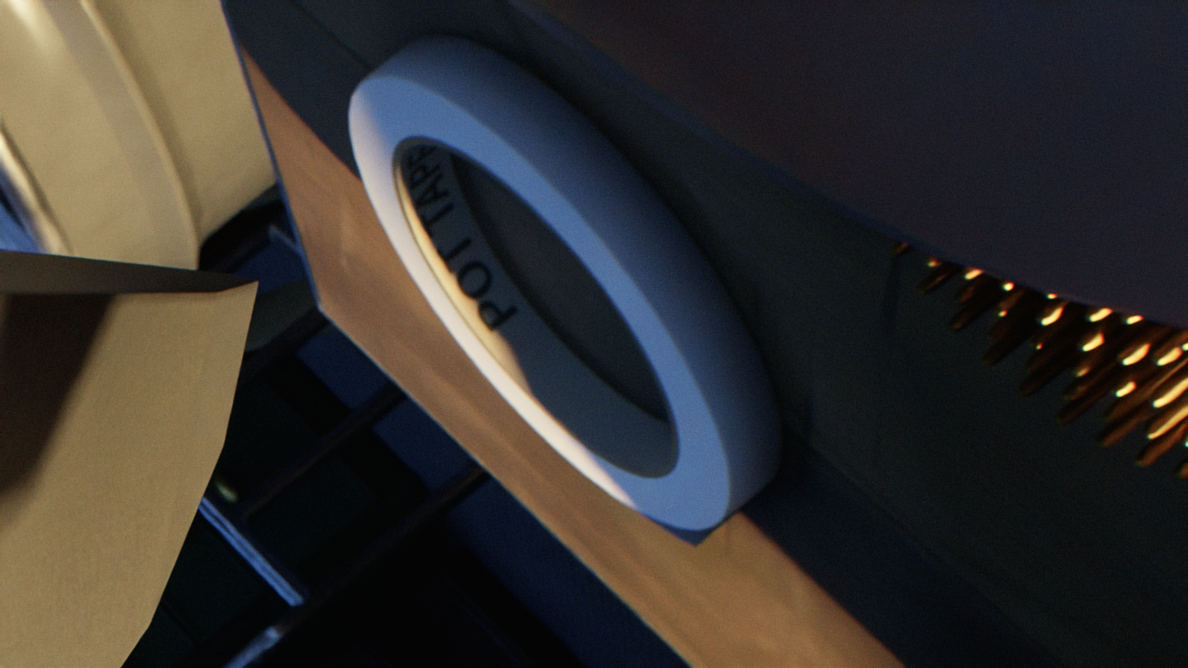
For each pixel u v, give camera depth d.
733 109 0.064
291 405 5.039
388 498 4.823
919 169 0.064
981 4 0.064
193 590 4.832
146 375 0.089
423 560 5.146
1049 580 0.319
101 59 1.085
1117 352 0.228
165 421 0.094
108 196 1.167
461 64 0.358
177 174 1.164
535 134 0.345
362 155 0.413
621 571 0.509
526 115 0.346
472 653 4.784
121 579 0.097
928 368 0.304
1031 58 0.064
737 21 0.063
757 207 0.315
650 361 0.358
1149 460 0.225
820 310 0.321
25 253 0.090
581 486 0.488
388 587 5.143
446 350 0.504
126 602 0.099
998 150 0.064
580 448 0.425
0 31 1.063
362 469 4.925
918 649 0.382
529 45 0.344
